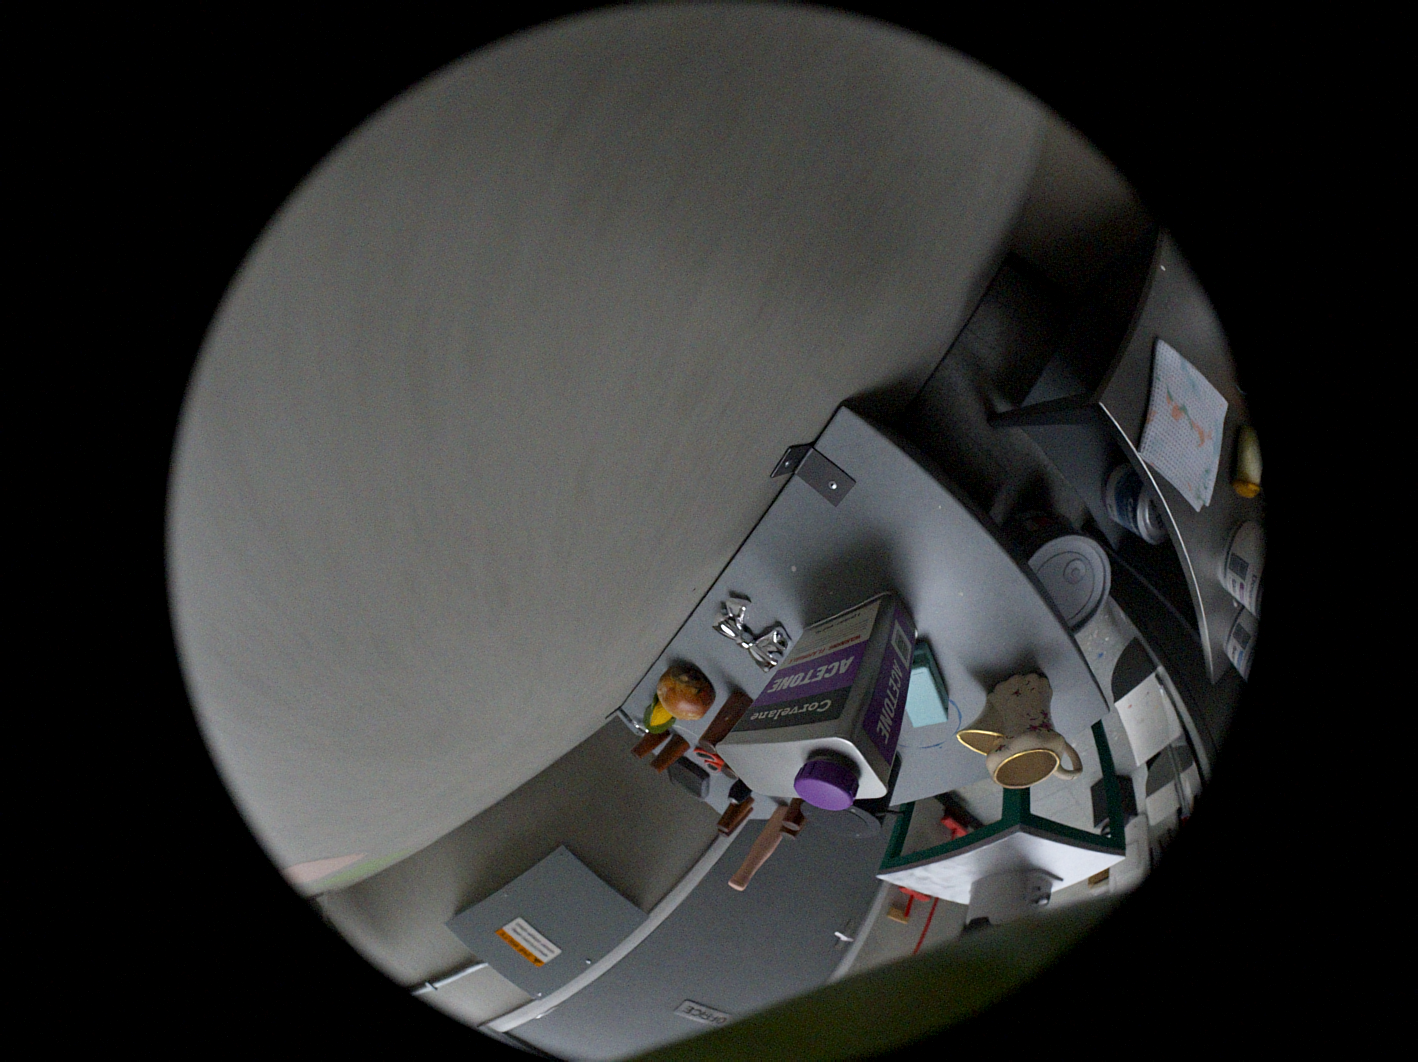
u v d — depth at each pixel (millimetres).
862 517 254
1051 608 166
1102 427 351
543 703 227
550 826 565
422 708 92
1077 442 417
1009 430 681
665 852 635
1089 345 300
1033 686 170
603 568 147
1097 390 149
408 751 96
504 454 64
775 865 689
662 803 760
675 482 141
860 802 233
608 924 353
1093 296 220
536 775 658
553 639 158
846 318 136
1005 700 185
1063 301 367
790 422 192
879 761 128
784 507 296
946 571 220
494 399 52
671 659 499
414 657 74
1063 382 394
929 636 243
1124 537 362
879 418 495
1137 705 212
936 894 257
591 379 68
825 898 600
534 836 520
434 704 98
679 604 341
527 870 393
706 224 51
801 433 225
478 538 73
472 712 134
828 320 125
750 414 145
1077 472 437
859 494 249
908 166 53
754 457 191
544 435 70
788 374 141
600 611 182
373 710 64
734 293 77
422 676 83
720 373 104
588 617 175
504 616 107
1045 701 152
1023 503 714
